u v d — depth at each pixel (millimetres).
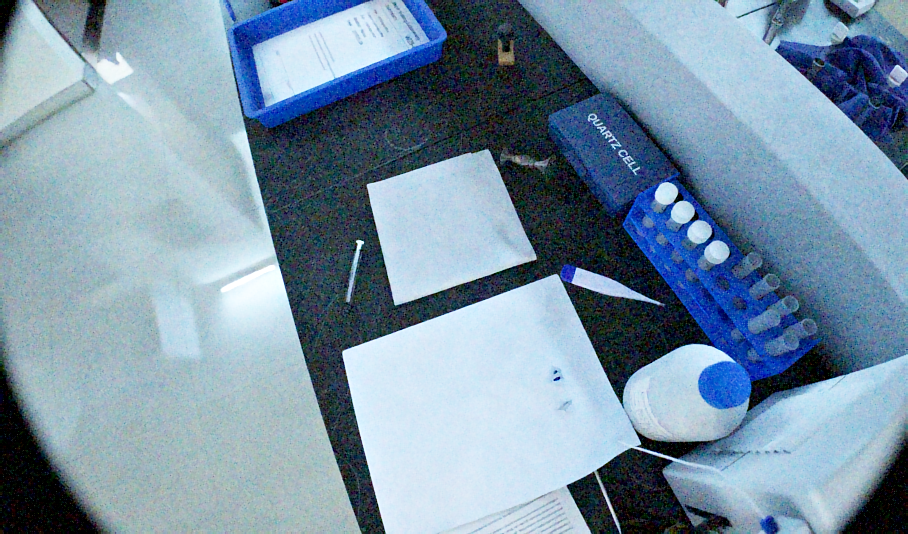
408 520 416
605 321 502
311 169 645
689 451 413
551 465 432
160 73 2113
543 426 451
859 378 292
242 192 1689
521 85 694
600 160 565
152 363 1371
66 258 1605
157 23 2350
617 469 425
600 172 556
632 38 544
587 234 558
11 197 1808
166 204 1693
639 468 424
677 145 553
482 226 571
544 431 449
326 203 613
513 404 465
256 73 756
